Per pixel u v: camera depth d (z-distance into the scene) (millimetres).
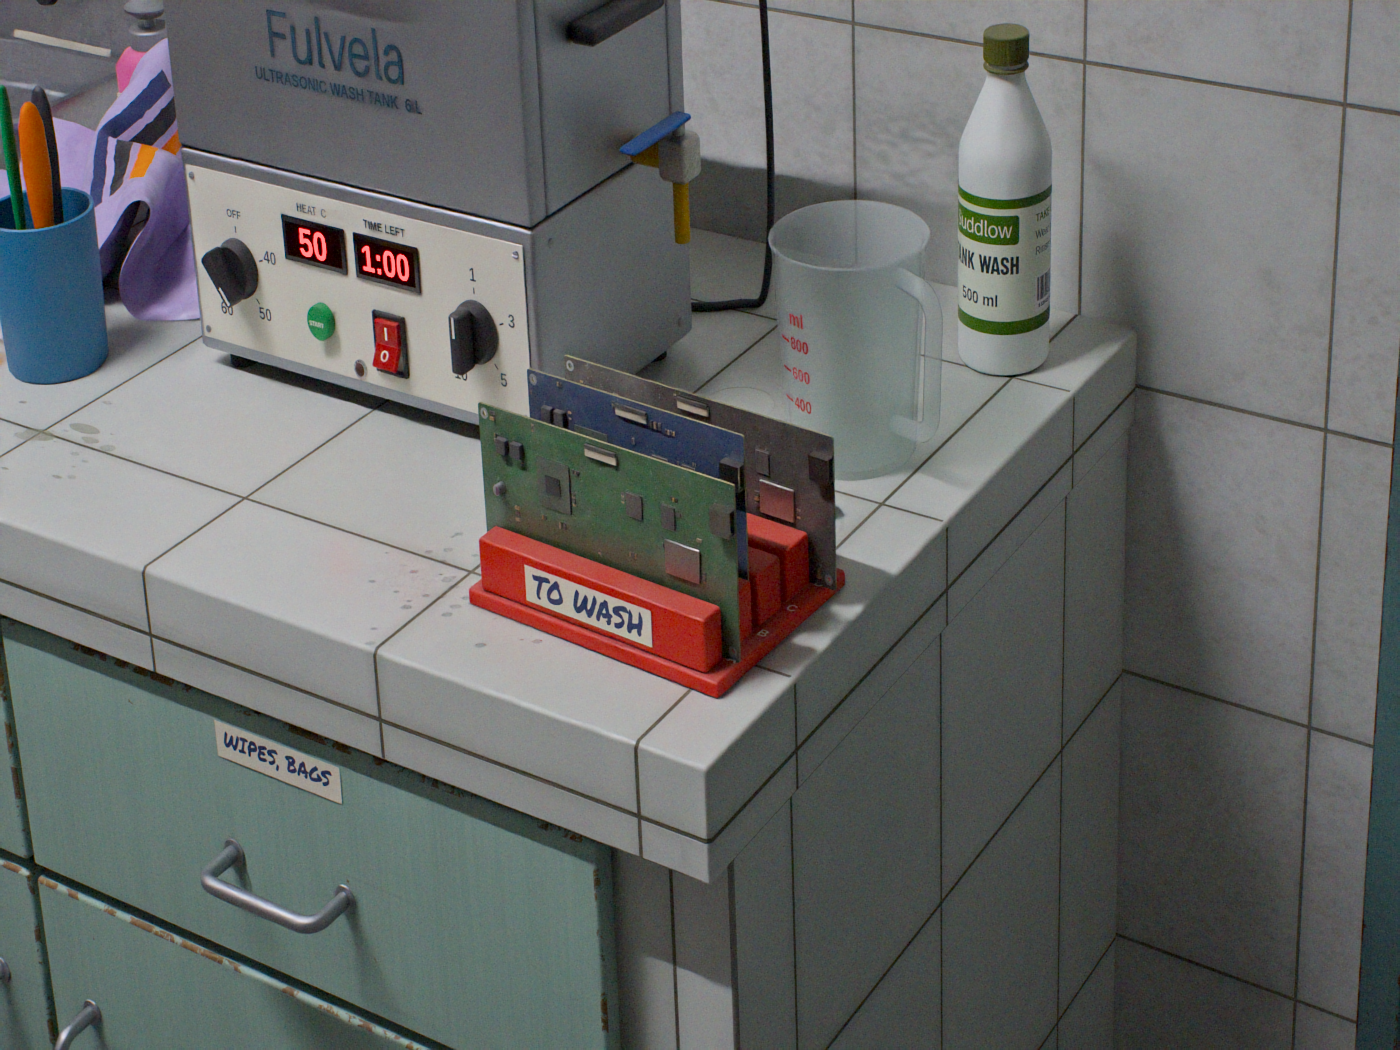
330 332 1814
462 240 1723
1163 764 2006
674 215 1773
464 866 1583
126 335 1967
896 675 1627
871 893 1659
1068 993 2006
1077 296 1916
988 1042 1877
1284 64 1767
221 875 1724
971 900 1806
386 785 1600
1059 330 1894
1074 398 1809
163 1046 1823
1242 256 1830
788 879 1551
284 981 1730
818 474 1537
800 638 1543
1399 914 1928
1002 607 1770
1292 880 1972
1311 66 1756
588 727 1474
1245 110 1793
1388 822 1908
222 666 1641
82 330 1894
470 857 1577
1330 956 1975
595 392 1549
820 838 1581
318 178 1788
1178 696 1978
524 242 1694
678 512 1493
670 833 1462
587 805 1493
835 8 1957
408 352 1785
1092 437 1850
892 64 1944
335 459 1773
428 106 1704
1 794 1838
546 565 1545
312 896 1676
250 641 1618
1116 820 2039
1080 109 1866
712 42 2032
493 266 1715
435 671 1533
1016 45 1763
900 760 1665
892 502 1682
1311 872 1961
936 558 1651
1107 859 2035
